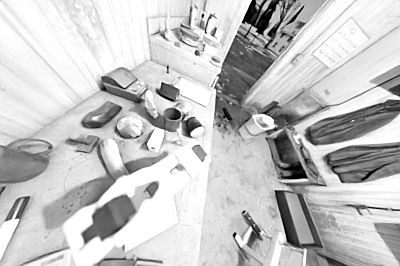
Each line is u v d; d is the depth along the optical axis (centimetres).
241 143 166.4
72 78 31.5
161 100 52.9
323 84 155.2
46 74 25.5
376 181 89.0
